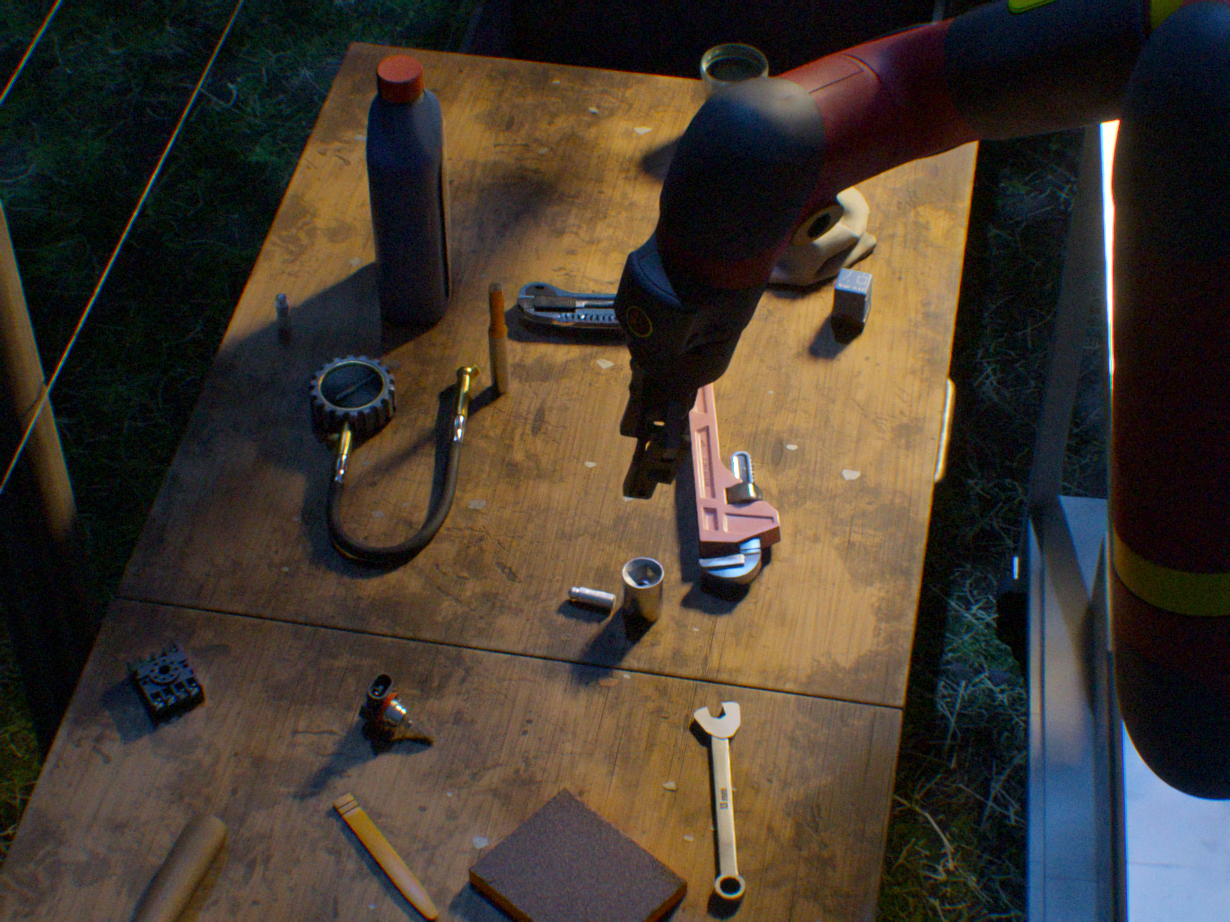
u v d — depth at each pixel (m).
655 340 1.661
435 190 2.084
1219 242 1.274
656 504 2.036
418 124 2.060
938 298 2.208
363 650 1.931
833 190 1.628
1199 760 1.474
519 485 2.052
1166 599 1.410
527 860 1.779
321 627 1.951
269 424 2.102
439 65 2.445
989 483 3.230
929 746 2.936
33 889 1.777
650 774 1.848
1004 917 2.769
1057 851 2.564
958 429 3.298
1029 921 2.523
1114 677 1.979
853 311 2.166
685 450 1.728
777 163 1.570
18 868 1.790
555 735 1.873
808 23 3.051
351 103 2.404
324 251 2.254
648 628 1.945
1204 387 1.323
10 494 2.134
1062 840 2.573
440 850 1.801
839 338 2.172
